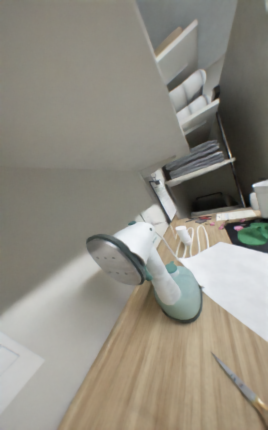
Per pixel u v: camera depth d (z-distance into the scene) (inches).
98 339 8.03
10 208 6.53
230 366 6.22
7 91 3.16
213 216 26.01
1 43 2.36
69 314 7.18
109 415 6.00
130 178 18.88
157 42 30.60
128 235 6.32
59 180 9.30
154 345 8.08
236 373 5.96
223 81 33.82
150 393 6.24
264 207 17.50
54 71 3.08
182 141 12.66
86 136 6.22
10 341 5.16
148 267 7.79
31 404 5.14
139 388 6.52
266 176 30.60
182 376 6.42
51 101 3.81
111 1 2.31
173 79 26.30
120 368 7.54
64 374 6.23
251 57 20.97
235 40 23.20
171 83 27.19
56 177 9.18
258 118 25.21
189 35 19.08
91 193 11.49
